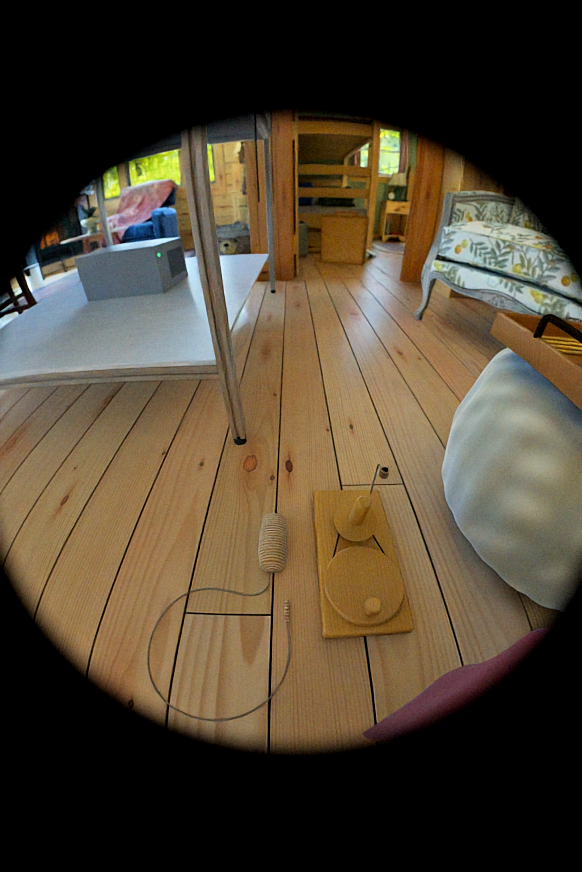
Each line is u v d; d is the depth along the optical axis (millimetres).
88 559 460
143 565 458
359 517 425
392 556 443
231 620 397
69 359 566
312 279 2028
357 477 605
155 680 329
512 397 344
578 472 259
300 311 1452
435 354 1062
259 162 1526
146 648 361
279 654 363
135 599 414
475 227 962
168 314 762
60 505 546
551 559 292
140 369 547
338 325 1293
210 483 596
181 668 345
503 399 355
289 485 590
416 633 377
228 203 3588
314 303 1559
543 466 292
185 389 883
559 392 311
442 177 1552
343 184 3999
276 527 465
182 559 469
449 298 1696
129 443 694
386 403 814
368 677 338
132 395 863
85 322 757
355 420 755
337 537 461
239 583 440
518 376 359
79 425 752
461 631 373
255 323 1324
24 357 597
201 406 811
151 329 676
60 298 1046
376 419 757
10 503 541
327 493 540
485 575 435
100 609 397
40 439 708
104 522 520
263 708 312
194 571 454
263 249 1873
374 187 2599
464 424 438
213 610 407
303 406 806
